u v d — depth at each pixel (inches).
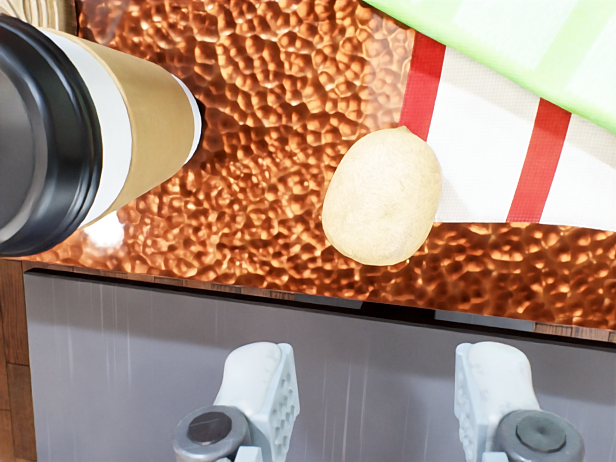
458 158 8.83
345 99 9.04
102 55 6.78
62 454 15.34
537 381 12.16
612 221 8.53
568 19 7.58
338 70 8.96
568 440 3.54
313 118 9.22
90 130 5.87
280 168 9.52
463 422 4.21
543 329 50.06
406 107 8.82
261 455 3.77
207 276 10.26
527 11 7.59
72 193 5.92
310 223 9.63
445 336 12.36
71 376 14.69
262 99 9.32
